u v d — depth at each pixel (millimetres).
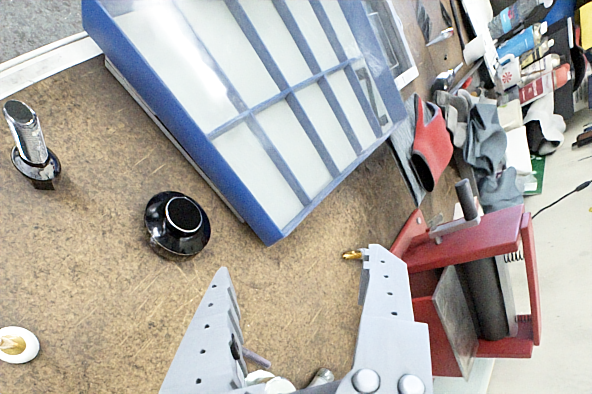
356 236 347
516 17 661
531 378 471
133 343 186
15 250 130
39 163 116
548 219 678
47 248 142
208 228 193
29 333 136
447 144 432
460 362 403
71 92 134
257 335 261
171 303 202
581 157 746
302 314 298
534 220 713
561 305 511
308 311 303
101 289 166
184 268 205
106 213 161
